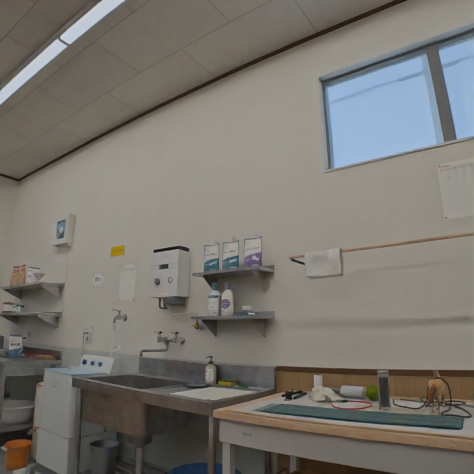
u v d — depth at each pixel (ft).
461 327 5.444
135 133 11.567
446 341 5.526
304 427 4.193
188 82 10.093
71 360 11.107
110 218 11.357
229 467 4.737
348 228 6.901
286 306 7.298
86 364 9.639
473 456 3.233
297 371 6.844
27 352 12.718
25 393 12.421
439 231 5.942
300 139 7.936
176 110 10.610
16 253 15.028
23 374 10.460
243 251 8.179
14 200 16.252
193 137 9.920
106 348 10.210
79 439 7.347
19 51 8.630
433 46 6.771
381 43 7.263
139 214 10.550
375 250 6.516
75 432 7.363
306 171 7.685
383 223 6.532
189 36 8.398
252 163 8.557
